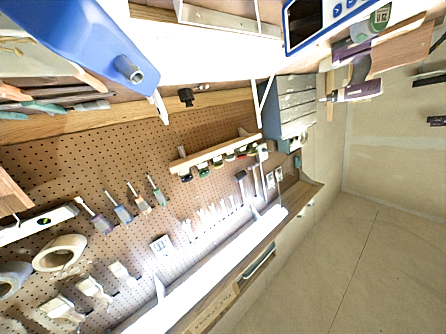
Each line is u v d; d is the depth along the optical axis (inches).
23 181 13.96
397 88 54.53
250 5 7.24
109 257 19.52
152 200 21.76
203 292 22.00
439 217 55.77
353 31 10.36
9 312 14.58
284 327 40.49
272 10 8.03
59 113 13.53
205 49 9.38
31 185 14.32
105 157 17.59
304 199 39.59
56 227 15.91
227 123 27.76
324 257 55.94
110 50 2.44
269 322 42.32
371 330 35.57
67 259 15.64
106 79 11.03
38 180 14.56
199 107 23.99
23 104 10.26
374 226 62.50
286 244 55.34
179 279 26.67
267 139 33.47
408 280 42.62
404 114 55.28
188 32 7.27
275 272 53.78
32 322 15.78
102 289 18.61
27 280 15.10
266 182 38.60
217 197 29.27
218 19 7.16
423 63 46.73
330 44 16.06
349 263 51.62
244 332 41.58
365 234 60.22
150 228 22.24
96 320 19.71
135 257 21.58
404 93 53.35
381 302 39.88
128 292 21.77
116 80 3.00
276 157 39.50
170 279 25.83
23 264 14.03
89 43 2.06
